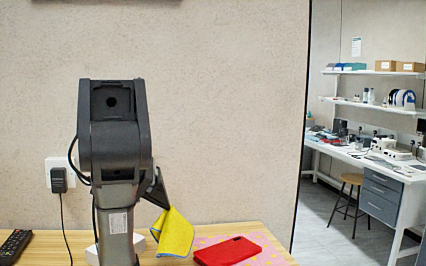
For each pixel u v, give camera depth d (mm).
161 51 849
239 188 977
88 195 868
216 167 946
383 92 2976
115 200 396
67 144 830
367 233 2704
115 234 432
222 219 982
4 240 744
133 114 409
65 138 826
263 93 941
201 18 859
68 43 784
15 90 768
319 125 3851
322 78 4080
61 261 691
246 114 940
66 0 761
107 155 352
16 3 727
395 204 2007
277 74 942
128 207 410
